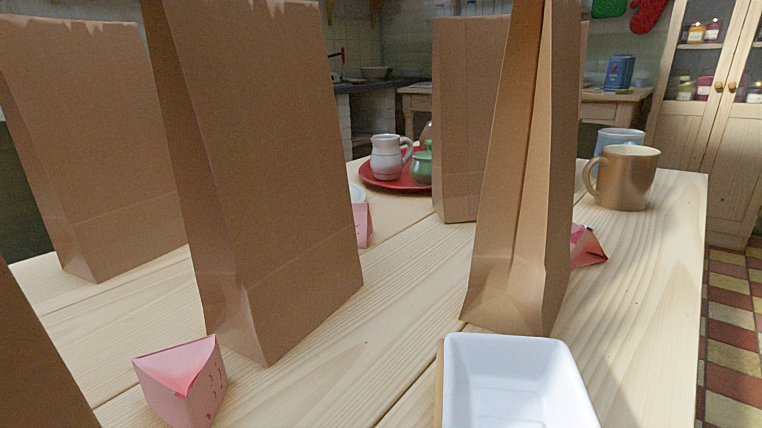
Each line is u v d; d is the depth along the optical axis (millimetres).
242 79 285
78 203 432
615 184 614
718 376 1309
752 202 2006
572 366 251
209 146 260
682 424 266
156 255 511
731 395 1236
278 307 332
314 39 346
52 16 1732
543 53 276
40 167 431
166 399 259
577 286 427
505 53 271
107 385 310
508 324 353
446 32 515
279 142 321
